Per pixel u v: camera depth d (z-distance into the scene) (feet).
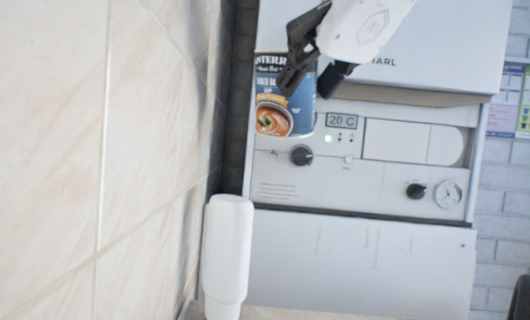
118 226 0.574
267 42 1.603
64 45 0.367
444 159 1.742
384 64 1.568
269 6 1.590
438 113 1.729
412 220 1.748
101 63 0.458
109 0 0.468
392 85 1.662
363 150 1.738
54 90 0.357
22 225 0.325
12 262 0.316
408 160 1.742
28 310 0.349
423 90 1.681
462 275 1.749
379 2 0.874
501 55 1.614
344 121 1.725
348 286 1.752
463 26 1.574
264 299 1.756
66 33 0.369
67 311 0.427
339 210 1.747
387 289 1.754
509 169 2.764
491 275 2.832
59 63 0.361
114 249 0.567
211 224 1.216
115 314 0.600
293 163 1.743
